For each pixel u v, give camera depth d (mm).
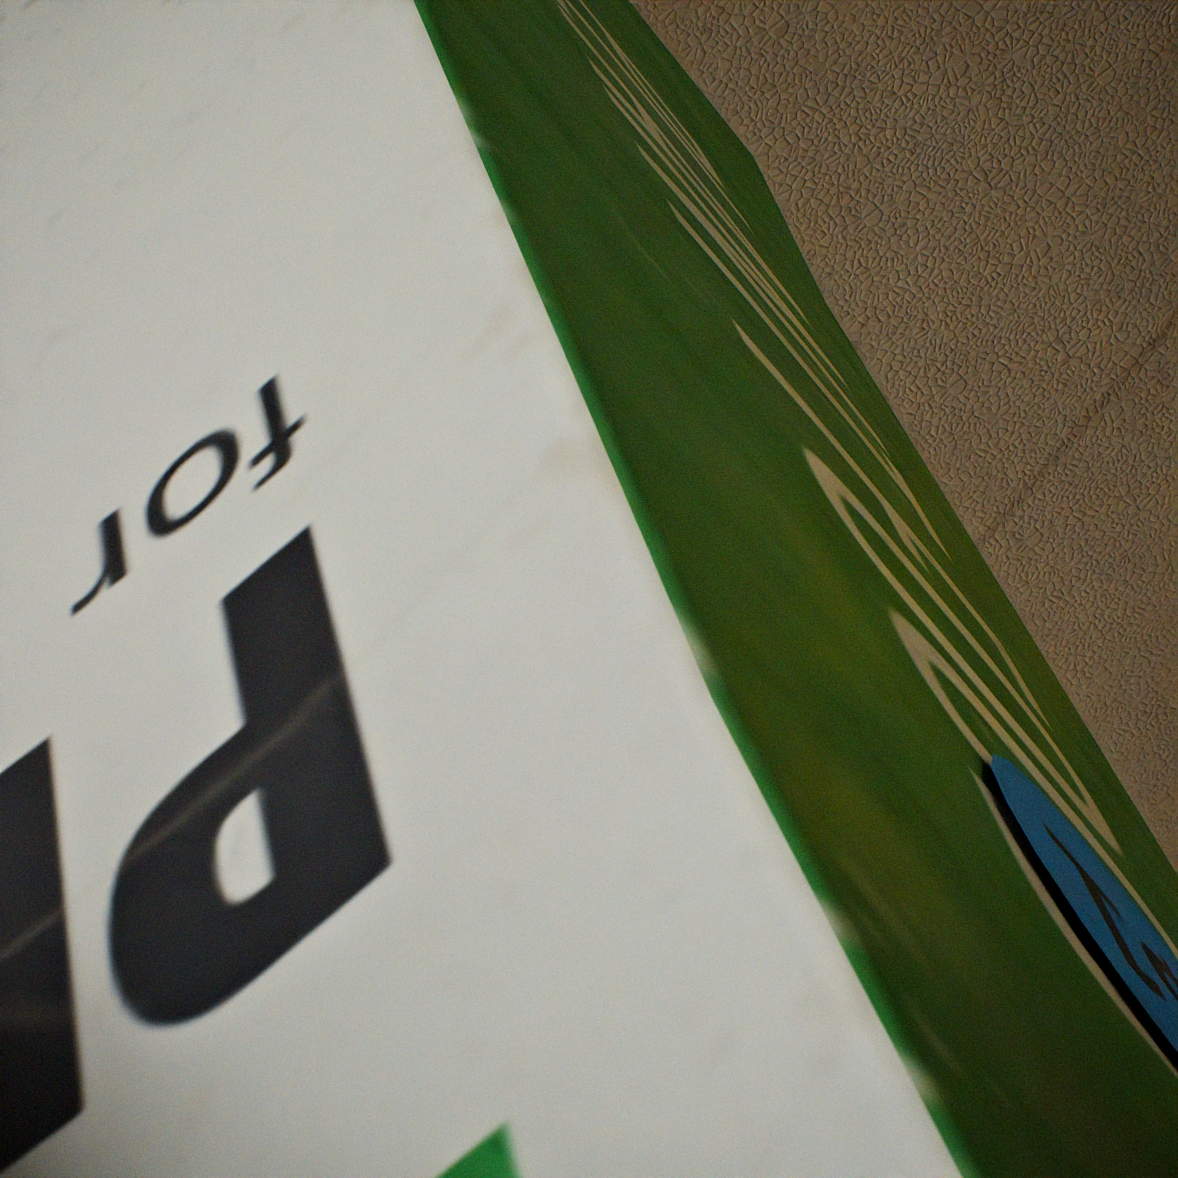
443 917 91
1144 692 460
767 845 84
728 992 80
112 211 148
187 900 102
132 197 147
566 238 126
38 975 104
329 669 105
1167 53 391
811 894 81
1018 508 429
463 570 104
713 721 89
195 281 135
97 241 146
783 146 380
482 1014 87
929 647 134
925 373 409
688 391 125
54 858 109
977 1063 82
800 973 79
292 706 105
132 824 107
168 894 103
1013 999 96
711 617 96
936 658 133
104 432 131
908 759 109
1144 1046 111
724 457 121
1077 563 440
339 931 94
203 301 133
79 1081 98
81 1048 99
